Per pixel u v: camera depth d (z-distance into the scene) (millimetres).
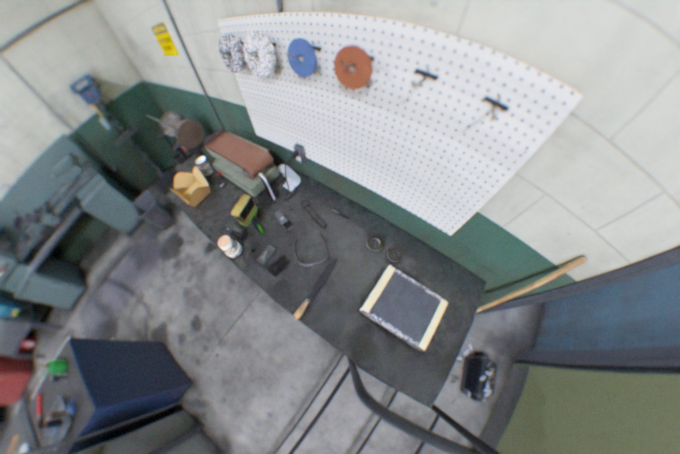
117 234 2023
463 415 1192
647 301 574
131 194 2185
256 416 1243
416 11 289
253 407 1275
